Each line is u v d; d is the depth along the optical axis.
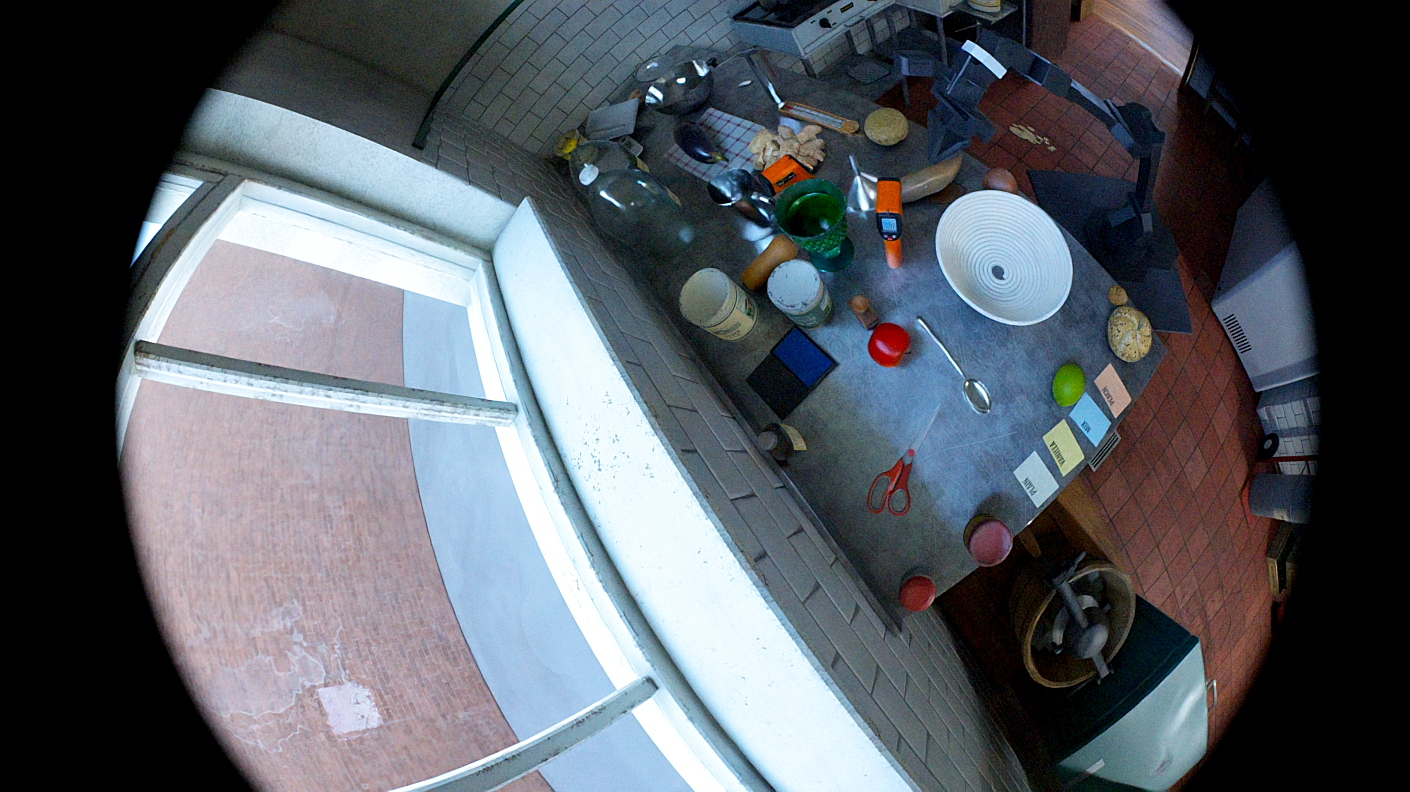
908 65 0.267
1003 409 0.498
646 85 1.054
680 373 0.623
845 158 0.669
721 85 0.871
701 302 0.645
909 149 0.600
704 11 0.944
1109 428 0.389
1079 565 0.485
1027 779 0.377
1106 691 0.350
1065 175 0.528
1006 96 1.124
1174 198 0.618
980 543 0.435
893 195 0.475
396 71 0.534
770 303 0.723
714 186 0.681
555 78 0.943
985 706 0.556
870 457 0.603
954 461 0.532
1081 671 0.407
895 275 0.608
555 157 1.234
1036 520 0.743
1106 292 0.396
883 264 0.620
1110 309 0.393
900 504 0.568
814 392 0.664
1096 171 0.901
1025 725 0.703
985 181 0.480
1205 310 0.586
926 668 0.486
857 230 0.649
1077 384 0.389
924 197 0.584
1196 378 0.643
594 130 1.038
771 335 0.716
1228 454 0.479
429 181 0.431
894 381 0.596
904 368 0.589
